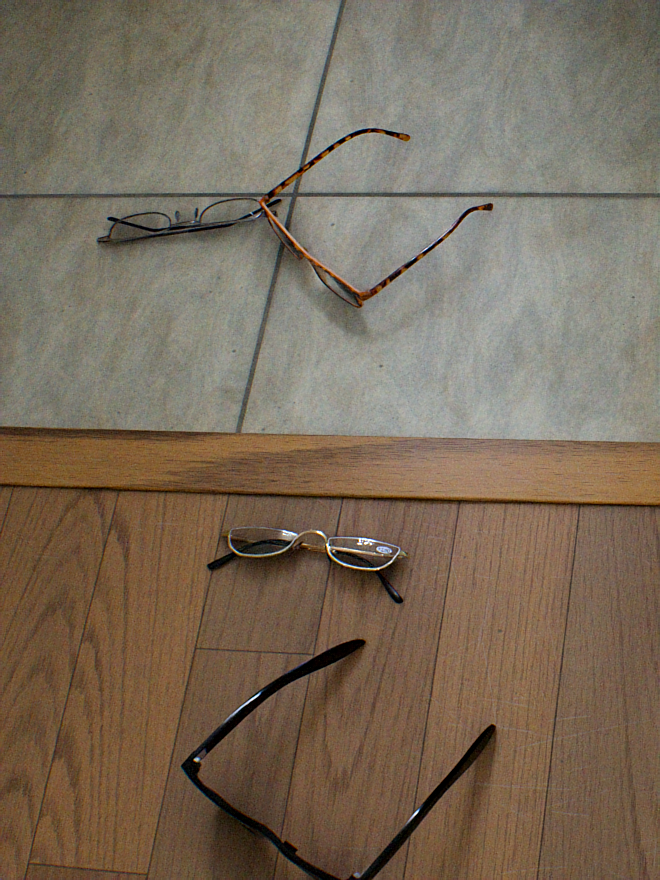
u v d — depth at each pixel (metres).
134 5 1.708
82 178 1.588
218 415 1.434
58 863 1.230
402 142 1.579
